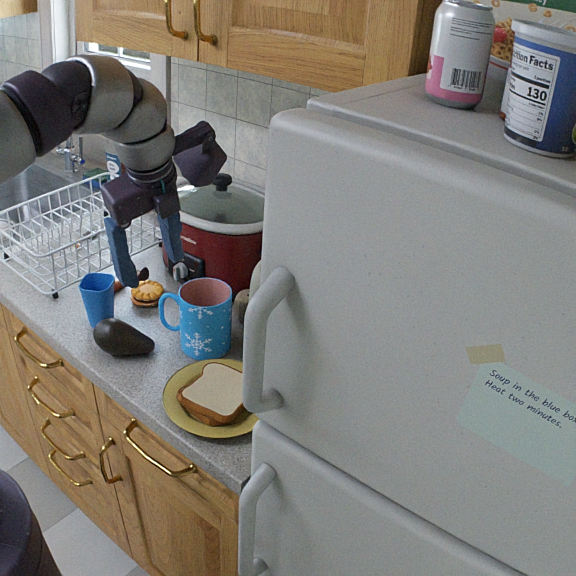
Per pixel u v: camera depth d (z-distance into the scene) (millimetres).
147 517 1248
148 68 1611
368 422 590
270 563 872
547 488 475
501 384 467
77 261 1170
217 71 1361
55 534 1637
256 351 578
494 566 566
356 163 473
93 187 1655
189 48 965
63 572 1527
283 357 635
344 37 780
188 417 905
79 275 1196
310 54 819
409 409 546
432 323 490
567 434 441
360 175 476
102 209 1490
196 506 1037
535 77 440
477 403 491
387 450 589
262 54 874
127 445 1124
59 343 1055
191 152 803
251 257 1144
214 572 1150
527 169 443
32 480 1803
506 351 452
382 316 522
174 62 1441
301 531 767
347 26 765
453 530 574
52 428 1441
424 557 623
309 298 572
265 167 1393
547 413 447
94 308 1060
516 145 485
